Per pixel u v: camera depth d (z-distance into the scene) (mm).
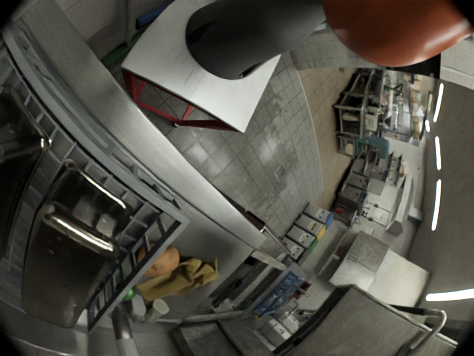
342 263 1956
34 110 90
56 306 79
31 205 117
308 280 2318
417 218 2420
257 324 1017
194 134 1167
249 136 1501
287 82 1552
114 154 202
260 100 1424
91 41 225
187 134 1132
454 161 1148
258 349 585
